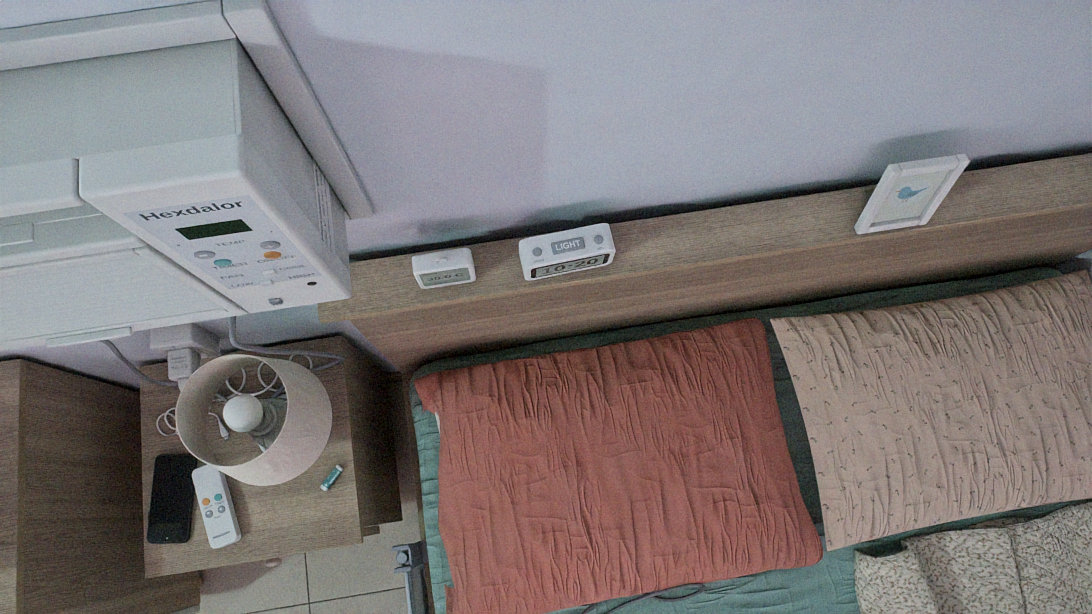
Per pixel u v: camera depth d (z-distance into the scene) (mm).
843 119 863
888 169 909
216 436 1351
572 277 997
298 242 644
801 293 1483
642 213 1058
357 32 572
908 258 1342
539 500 1283
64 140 515
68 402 1329
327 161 733
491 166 834
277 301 777
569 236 946
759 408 1353
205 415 1223
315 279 743
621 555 1275
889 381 1352
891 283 1530
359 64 612
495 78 664
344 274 799
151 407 1364
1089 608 1355
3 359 1238
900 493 1314
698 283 1270
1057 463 1322
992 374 1349
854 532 1324
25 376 1221
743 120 824
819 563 1378
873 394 1349
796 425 1445
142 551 1502
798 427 1444
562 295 1203
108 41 515
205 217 565
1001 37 737
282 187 602
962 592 1354
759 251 1009
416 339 1333
